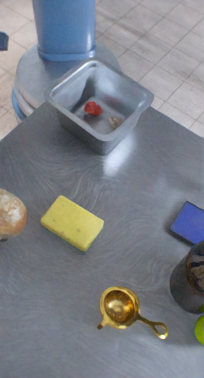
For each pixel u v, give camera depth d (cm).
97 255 62.9
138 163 72.8
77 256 62.6
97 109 75.4
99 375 54.0
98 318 57.9
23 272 60.6
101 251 63.3
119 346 56.1
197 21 236.1
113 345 56.2
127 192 69.4
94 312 58.3
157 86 205.5
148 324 55.7
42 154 72.2
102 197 68.5
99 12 233.3
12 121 186.1
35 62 168.8
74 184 69.4
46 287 59.7
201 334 53.4
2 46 53.5
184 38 227.1
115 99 75.9
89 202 67.8
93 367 54.5
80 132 69.7
